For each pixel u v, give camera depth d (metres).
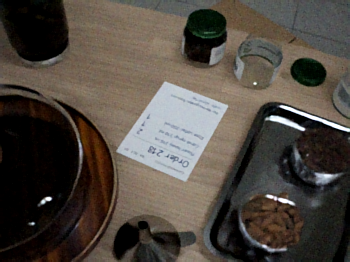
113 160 0.518
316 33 1.944
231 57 0.674
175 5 2.004
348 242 0.480
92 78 0.636
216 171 0.556
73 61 0.655
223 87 0.637
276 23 1.967
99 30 0.697
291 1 2.073
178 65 0.659
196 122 0.597
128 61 0.659
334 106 0.626
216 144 0.580
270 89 0.640
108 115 0.599
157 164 0.557
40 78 0.633
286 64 0.671
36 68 0.644
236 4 1.877
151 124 0.592
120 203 0.524
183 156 0.565
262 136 0.588
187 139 0.581
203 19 0.606
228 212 0.521
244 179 0.549
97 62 0.655
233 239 0.501
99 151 0.540
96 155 0.537
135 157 0.561
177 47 0.681
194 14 0.612
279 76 0.656
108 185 0.514
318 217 0.521
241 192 0.538
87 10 0.725
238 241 0.500
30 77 0.633
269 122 0.602
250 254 0.491
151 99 0.618
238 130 0.594
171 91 0.627
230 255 0.467
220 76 0.650
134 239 0.460
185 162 0.560
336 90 0.616
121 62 0.657
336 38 1.934
